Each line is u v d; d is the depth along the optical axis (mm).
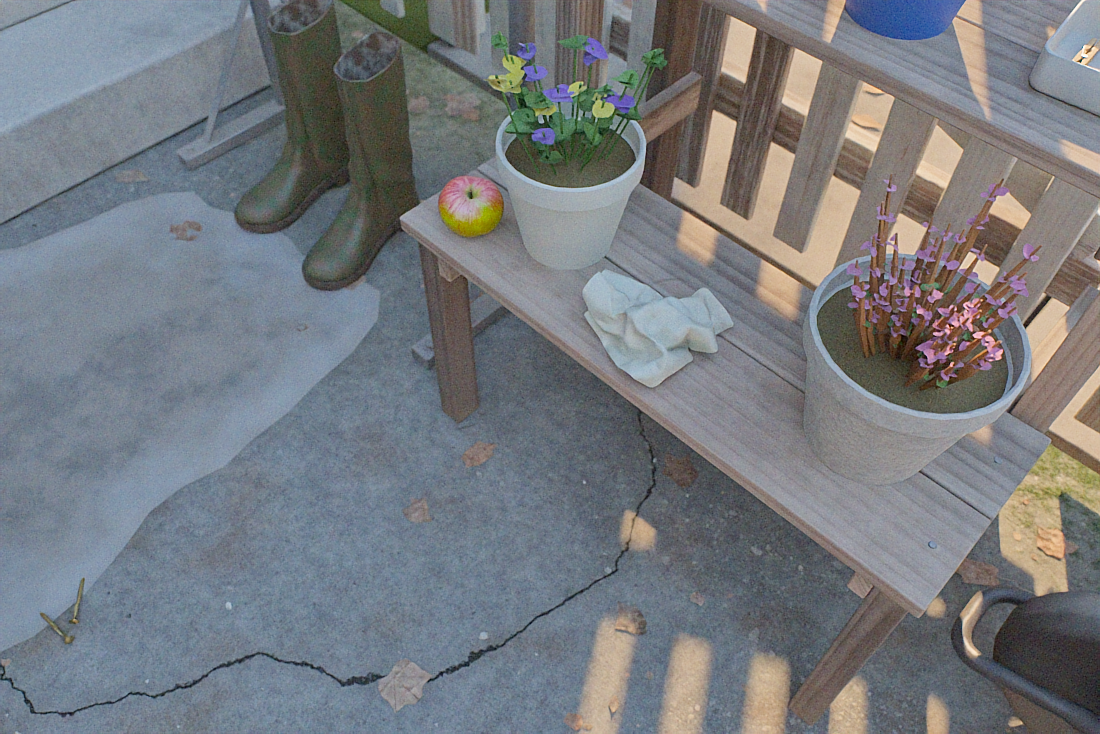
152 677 1238
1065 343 893
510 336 1612
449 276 1190
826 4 921
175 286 1669
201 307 1639
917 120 1320
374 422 1497
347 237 1666
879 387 823
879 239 797
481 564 1346
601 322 1014
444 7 2077
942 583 863
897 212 1445
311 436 1478
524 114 981
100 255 1714
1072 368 904
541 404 1524
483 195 1097
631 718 1215
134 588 1315
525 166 1030
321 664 1253
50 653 1256
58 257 1709
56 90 1728
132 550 1352
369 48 1543
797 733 1206
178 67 1843
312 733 1197
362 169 1607
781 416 977
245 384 1536
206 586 1319
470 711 1217
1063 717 1057
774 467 938
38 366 1553
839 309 880
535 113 985
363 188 1636
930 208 1418
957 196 1346
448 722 1208
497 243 1129
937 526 900
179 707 1215
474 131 1957
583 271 1103
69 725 1198
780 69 1439
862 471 903
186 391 1526
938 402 814
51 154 1750
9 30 1846
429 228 1144
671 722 1212
